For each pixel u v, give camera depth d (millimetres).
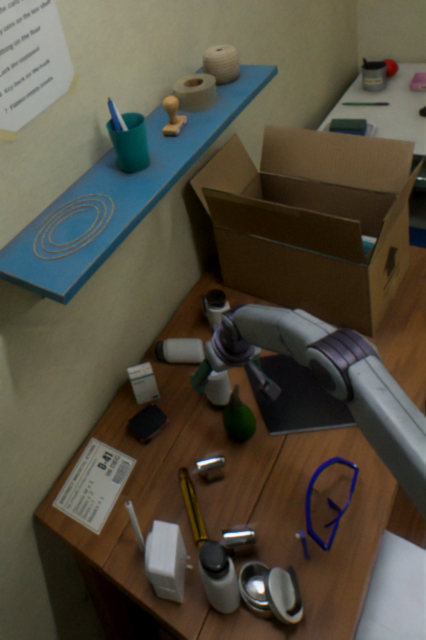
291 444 1142
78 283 899
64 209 1066
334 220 1173
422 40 2171
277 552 1004
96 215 1027
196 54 1434
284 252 1326
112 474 1179
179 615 968
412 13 2147
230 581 922
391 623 956
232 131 1630
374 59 2302
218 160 1489
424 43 2172
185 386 1300
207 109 1255
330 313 1328
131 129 1064
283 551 1003
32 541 1183
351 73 2303
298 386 1225
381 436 698
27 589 1189
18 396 1102
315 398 1195
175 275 1491
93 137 1175
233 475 1120
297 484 1081
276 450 1139
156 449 1198
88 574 1211
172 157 1126
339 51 2173
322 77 2083
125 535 1082
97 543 1084
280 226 1283
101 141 1196
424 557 1014
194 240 1544
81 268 916
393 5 2170
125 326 1346
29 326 1101
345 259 1230
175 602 983
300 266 1316
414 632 942
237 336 968
